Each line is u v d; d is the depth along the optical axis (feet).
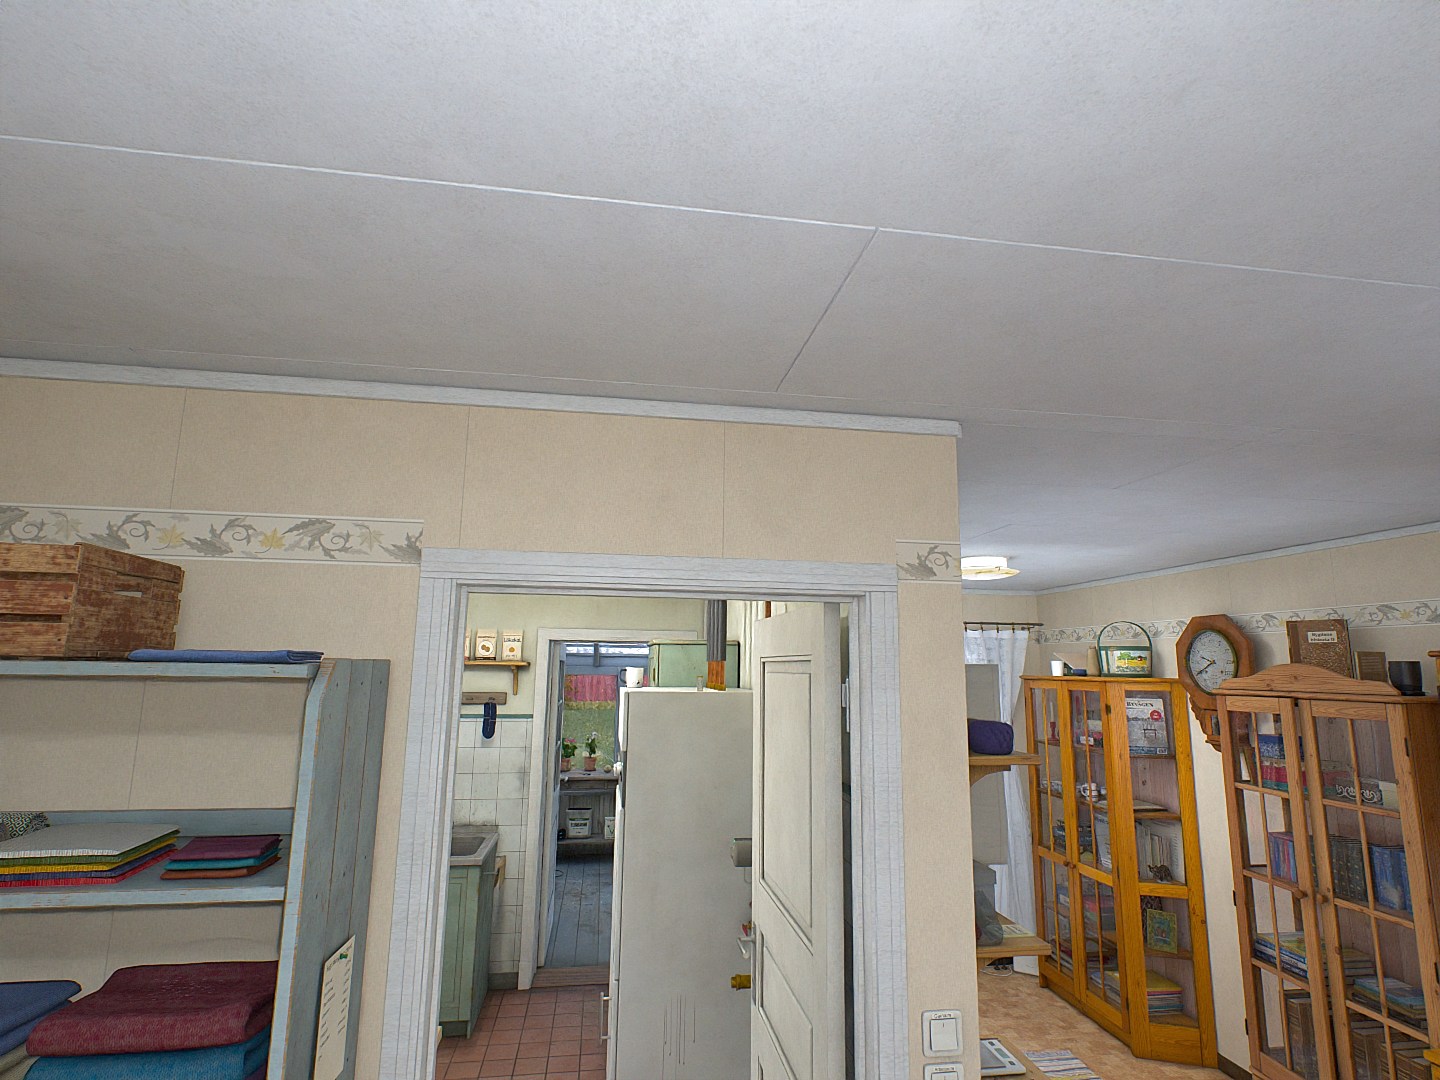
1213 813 12.124
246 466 4.825
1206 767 12.300
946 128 2.592
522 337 4.295
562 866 23.131
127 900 3.314
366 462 4.945
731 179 2.879
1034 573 14.308
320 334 4.293
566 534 5.069
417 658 4.761
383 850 4.585
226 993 3.682
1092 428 5.758
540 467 5.116
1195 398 5.101
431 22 2.192
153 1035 3.331
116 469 4.704
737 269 3.529
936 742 5.228
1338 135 2.600
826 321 4.045
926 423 5.554
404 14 2.167
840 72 2.355
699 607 16.114
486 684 15.192
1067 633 16.136
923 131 2.608
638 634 15.785
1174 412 5.380
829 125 2.586
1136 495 7.911
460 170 2.849
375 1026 4.427
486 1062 11.690
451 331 4.230
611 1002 9.343
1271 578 11.237
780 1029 6.572
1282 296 3.711
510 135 2.656
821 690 5.691
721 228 3.201
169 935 4.342
